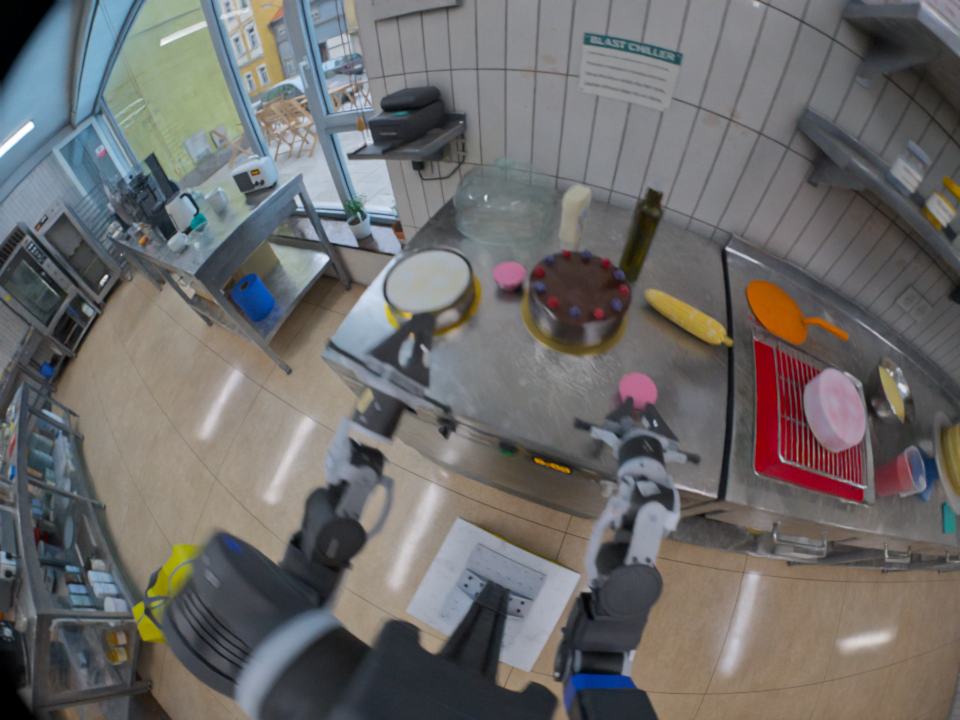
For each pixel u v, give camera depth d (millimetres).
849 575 983
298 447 1311
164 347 1555
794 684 726
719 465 461
